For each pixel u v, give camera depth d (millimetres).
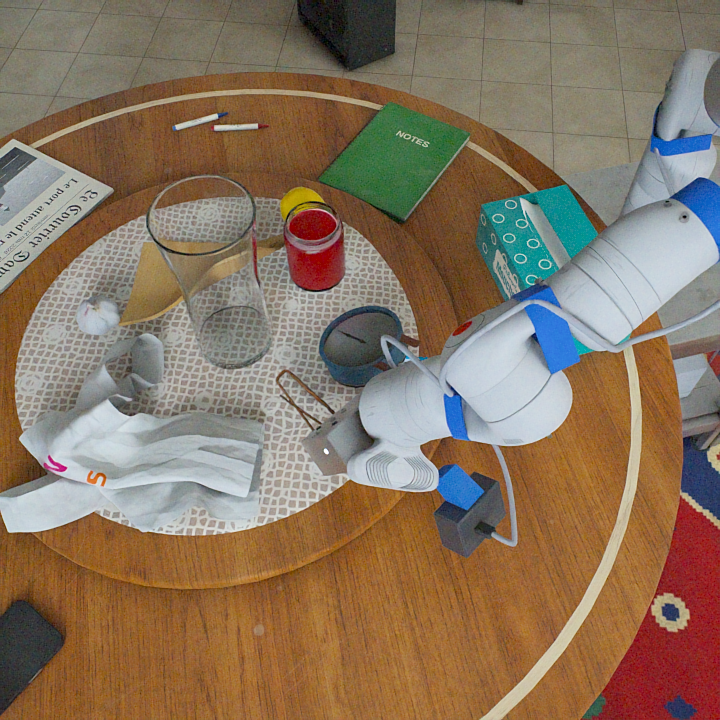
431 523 828
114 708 727
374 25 2085
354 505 808
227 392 886
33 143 1169
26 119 2053
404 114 1185
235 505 806
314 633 764
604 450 876
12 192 1103
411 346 920
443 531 708
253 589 789
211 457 803
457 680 739
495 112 2060
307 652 754
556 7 2330
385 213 1082
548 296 530
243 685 738
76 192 1102
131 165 1141
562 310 524
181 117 1201
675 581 1348
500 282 995
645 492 847
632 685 1254
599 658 750
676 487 850
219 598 784
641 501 841
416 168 1118
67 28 2281
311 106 1215
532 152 1972
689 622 1309
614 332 535
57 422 803
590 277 532
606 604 779
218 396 883
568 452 874
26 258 1033
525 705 727
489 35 2253
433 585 790
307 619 772
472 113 2058
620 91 2107
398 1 2352
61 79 2147
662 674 1263
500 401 543
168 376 898
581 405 909
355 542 816
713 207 515
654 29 2266
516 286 943
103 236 1022
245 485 796
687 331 1071
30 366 907
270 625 769
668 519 829
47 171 1126
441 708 726
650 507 837
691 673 1263
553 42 2232
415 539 818
